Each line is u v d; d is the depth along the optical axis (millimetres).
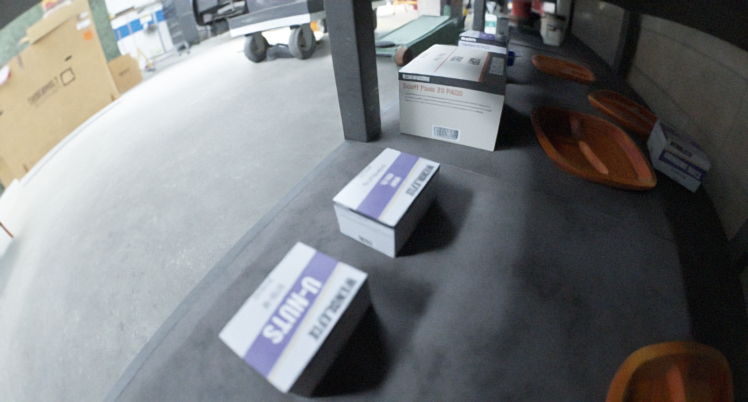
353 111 400
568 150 371
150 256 448
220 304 237
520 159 371
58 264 425
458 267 252
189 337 208
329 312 178
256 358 153
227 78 1435
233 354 199
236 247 294
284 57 1562
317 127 763
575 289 213
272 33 3123
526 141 407
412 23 1436
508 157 377
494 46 551
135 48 4348
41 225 574
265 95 1047
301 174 600
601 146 377
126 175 721
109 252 458
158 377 172
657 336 147
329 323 172
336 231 300
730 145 201
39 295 336
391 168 291
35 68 1037
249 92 1119
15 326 232
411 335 208
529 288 224
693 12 131
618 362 147
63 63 1365
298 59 1500
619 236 246
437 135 418
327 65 1293
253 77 1325
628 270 211
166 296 379
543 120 443
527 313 206
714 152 264
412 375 183
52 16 932
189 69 2169
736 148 180
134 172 725
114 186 680
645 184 273
